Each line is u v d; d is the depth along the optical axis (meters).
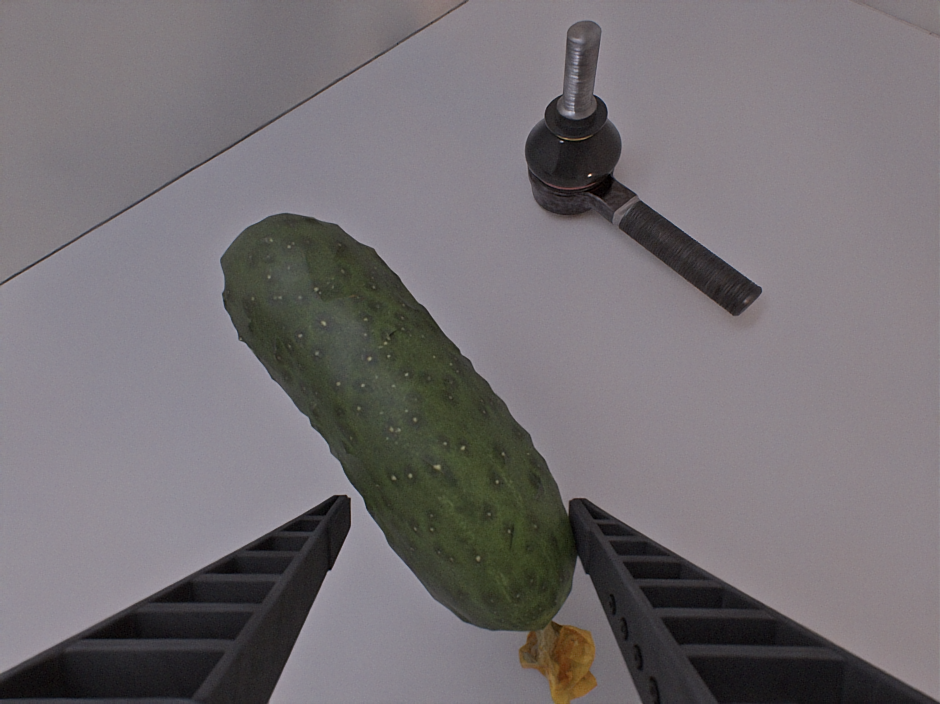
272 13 0.311
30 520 0.255
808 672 0.075
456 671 0.204
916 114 0.291
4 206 0.296
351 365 0.121
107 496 0.255
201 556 0.237
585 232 0.286
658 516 0.219
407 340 0.125
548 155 0.256
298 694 0.208
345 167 0.331
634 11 0.360
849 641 0.193
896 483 0.213
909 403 0.226
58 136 0.288
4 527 0.255
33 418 0.280
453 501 0.112
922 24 0.316
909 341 0.237
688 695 0.069
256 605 0.085
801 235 0.268
